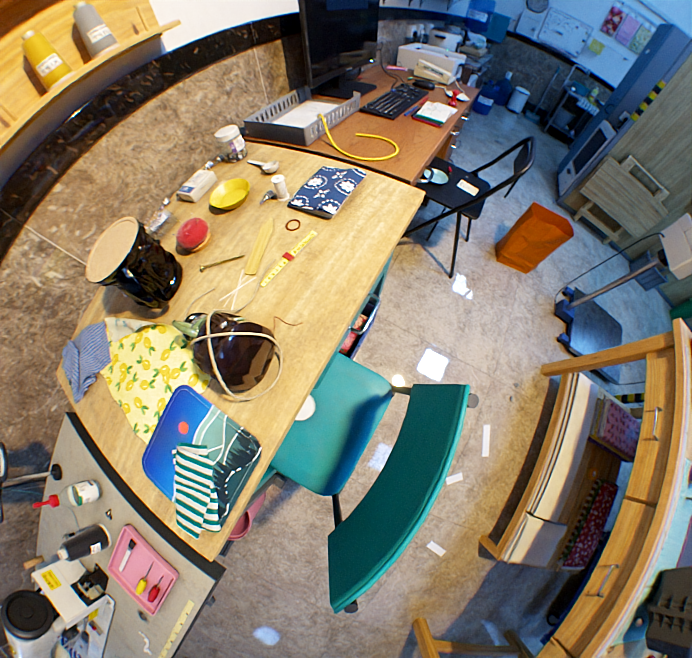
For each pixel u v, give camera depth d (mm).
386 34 709
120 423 300
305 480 569
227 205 432
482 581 768
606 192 1087
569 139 2087
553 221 978
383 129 577
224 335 239
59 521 225
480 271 1285
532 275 1292
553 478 712
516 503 901
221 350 239
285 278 381
